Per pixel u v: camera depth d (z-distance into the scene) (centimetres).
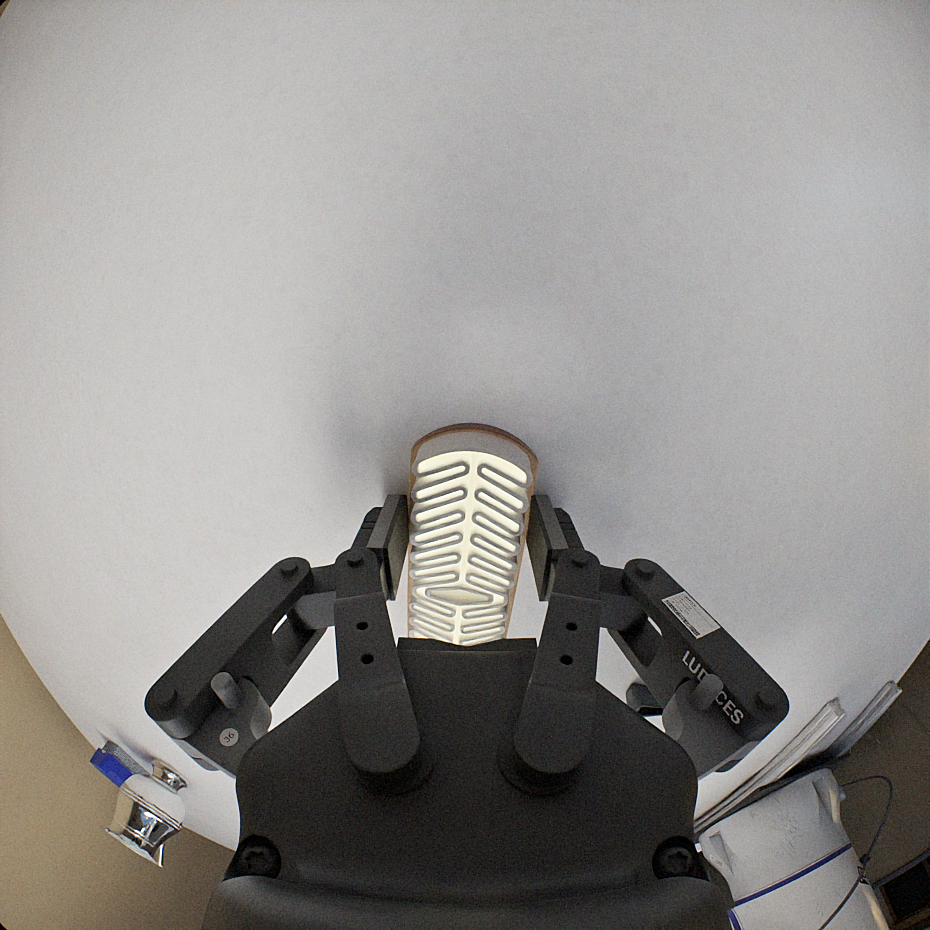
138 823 21.4
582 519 14.9
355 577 9.2
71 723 41.8
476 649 7.4
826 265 10.4
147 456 15.0
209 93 8.9
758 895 14.4
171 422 14.3
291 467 14.7
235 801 32.8
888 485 13.6
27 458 15.8
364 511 15.2
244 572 16.9
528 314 12.4
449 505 12.9
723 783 25.2
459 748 5.2
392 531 11.4
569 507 14.8
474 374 13.2
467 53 8.8
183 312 12.6
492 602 13.9
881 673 20.1
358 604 7.6
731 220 10.5
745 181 9.8
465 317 12.5
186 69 8.2
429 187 10.9
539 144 10.2
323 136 10.2
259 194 10.9
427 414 13.8
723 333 12.1
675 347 12.4
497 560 13.2
